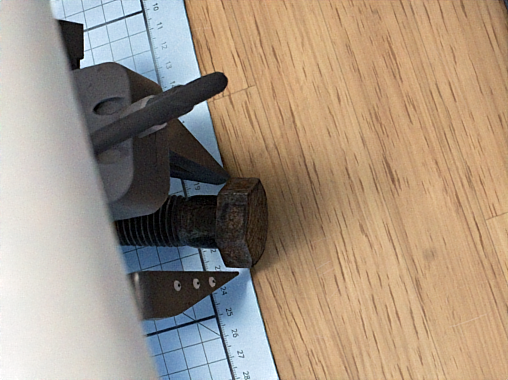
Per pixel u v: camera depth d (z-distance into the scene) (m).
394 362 0.558
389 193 0.567
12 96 0.103
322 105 0.572
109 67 0.387
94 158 0.382
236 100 0.573
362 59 0.574
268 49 0.575
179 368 0.557
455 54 0.573
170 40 0.574
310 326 0.561
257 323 0.558
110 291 0.106
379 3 0.577
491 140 0.568
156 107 0.340
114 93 0.384
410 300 0.561
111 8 0.576
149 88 0.396
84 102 0.387
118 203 0.381
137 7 0.576
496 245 0.563
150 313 0.476
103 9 0.577
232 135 0.571
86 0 0.577
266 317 0.562
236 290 0.560
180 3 0.576
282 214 0.567
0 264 0.098
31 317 0.099
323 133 0.570
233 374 0.556
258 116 0.572
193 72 0.572
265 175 0.569
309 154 0.570
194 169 0.538
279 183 0.568
